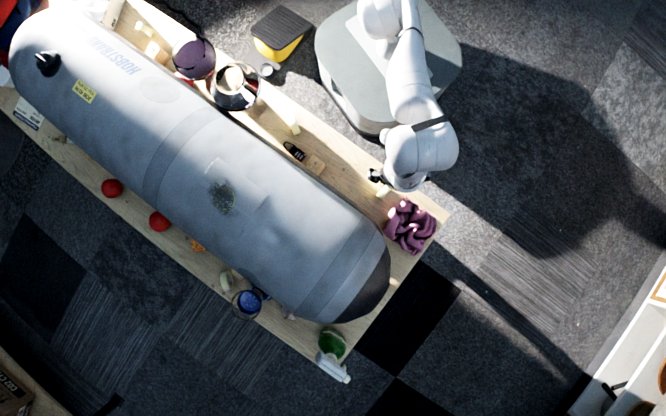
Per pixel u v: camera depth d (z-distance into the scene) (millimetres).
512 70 1583
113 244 1648
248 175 782
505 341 1620
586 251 1600
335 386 1644
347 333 1080
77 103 775
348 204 866
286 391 1650
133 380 1667
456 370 1629
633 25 1558
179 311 1650
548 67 1578
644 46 1560
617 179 1586
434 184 1607
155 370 1662
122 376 1668
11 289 1671
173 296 1648
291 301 814
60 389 1680
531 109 1587
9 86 1058
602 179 1588
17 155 1637
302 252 769
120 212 1085
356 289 791
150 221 1020
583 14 1565
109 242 1648
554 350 1616
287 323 1083
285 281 788
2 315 1677
